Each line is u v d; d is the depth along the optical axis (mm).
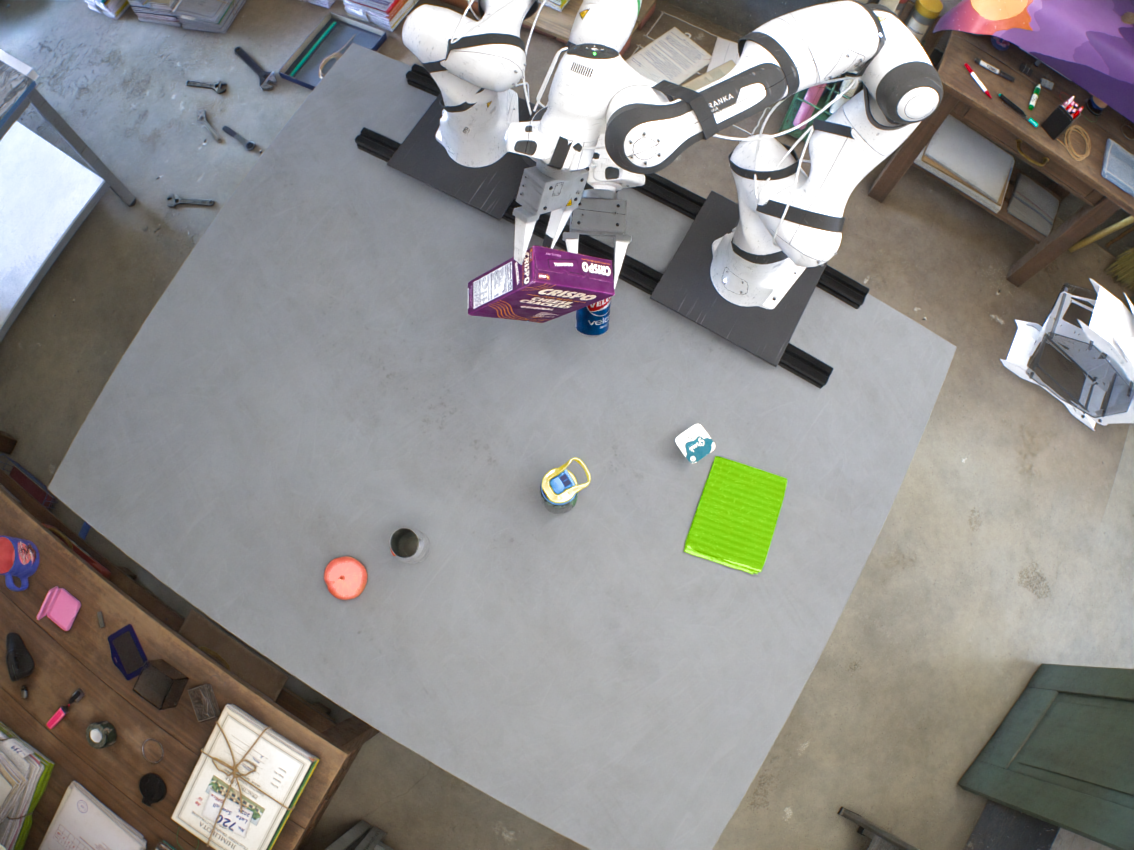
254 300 1678
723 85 984
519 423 1621
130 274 2594
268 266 1697
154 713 1551
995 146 2436
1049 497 2437
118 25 2870
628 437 1616
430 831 2199
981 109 1950
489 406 1628
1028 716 2138
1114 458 2468
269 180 1746
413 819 2207
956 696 2291
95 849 1450
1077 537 2405
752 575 1555
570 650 1521
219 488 1585
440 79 1447
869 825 2066
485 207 1678
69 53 2843
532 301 1333
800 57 988
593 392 1636
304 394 1631
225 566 1549
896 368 1654
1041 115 1940
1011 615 2348
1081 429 2492
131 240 2625
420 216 1724
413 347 1655
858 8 963
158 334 1661
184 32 2846
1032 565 2385
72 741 1527
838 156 1184
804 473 1602
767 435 1619
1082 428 2492
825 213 1244
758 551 1549
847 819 2207
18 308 2355
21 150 2469
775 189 1277
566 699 1500
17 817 1421
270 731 1539
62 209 2406
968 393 2516
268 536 1564
